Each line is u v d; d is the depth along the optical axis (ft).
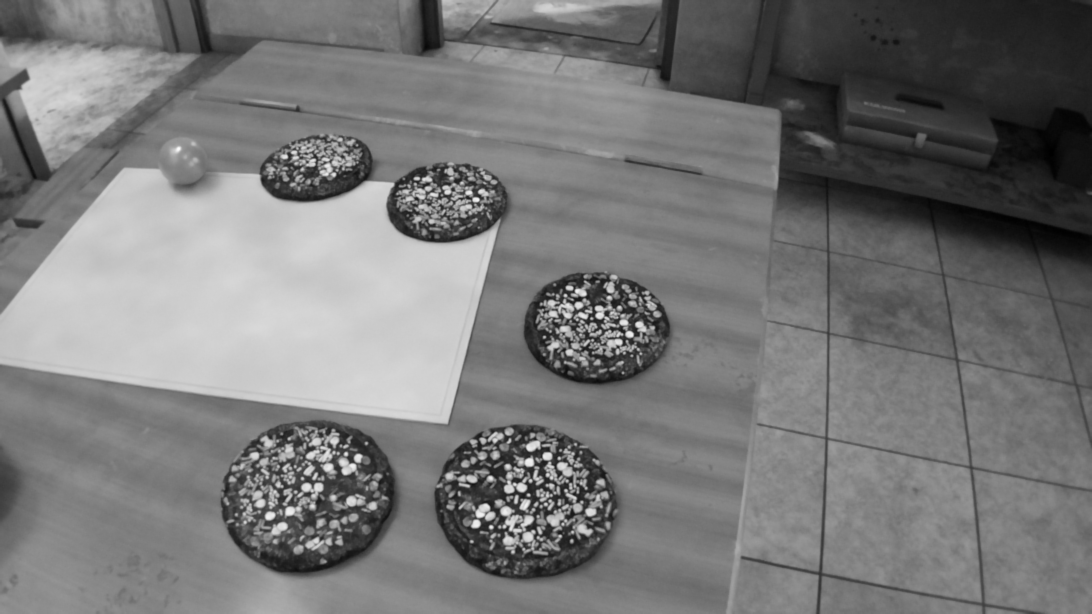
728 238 2.021
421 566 1.328
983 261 6.740
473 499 1.390
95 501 1.398
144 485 1.432
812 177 7.685
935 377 5.675
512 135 2.391
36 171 7.457
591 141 2.369
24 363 1.650
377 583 1.301
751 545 4.649
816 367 5.757
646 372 1.672
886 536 4.667
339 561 1.318
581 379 1.636
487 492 1.403
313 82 2.664
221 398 1.601
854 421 5.367
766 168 2.277
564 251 1.972
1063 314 6.215
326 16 9.081
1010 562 4.476
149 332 1.733
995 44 7.018
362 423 1.561
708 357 1.705
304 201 2.116
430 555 1.345
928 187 6.349
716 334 1.758
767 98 7.413
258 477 1.413
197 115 2.503
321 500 1.381
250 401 1.596
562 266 1.929
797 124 7.048
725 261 1.951
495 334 1.752
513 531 1.339
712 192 2.177
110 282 1.862
